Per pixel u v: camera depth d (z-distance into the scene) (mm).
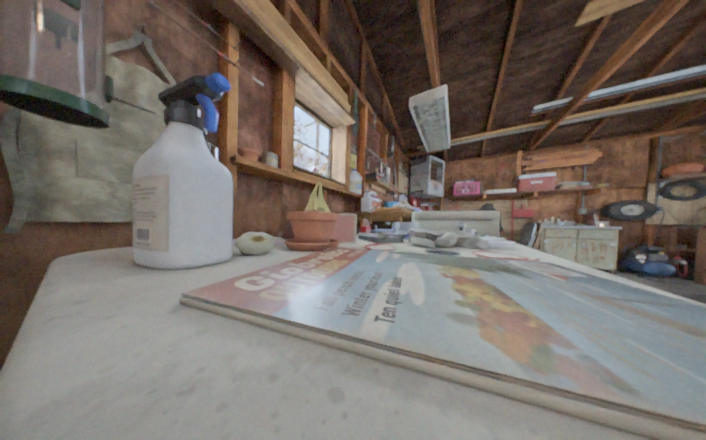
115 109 514
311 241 278
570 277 139
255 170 808
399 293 101
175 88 174
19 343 67
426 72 1993
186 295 95
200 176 163
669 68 1660
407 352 56
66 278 132
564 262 220
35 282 434
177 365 55
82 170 457
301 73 934
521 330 67
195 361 57
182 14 641
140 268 161
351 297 94
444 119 2010
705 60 1572
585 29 1491
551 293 105
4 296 405
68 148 436
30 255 428
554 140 2659
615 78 1796
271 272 138
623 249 2387
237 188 825
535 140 2603
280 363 57
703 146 2081
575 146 2551
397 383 50
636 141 2270
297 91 1094
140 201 162
